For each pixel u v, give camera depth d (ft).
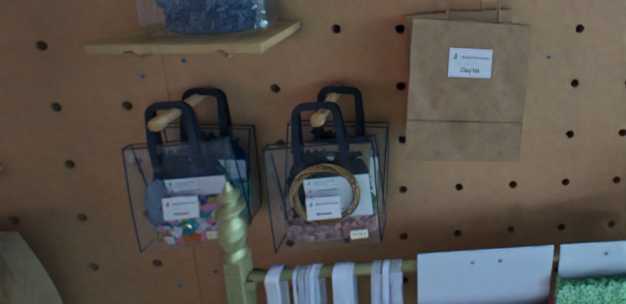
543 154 1.787
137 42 1.174
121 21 1.461
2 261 1.398
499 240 1.870
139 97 1.533
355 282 1.519
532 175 1.806
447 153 1.336
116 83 1.512
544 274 1.524
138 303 1.742
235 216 1.353
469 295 1.509
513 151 1.362
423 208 1.785
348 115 1.643
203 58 1.525
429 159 1.332
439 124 1.318
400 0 1.555
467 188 1.785
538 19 1.635
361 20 1.556
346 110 1.637
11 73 1.462
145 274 1.712
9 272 1.429
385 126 1.672
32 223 1.605
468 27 1.303
